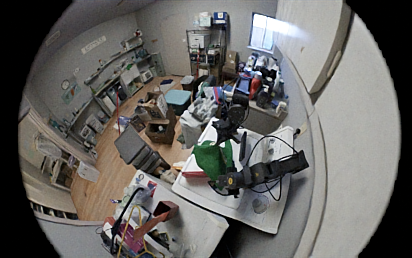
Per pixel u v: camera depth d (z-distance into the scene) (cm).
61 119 89.9
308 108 15.1
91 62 120.9
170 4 114.5
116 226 24.1
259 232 49.4
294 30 17.4
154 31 191.7
